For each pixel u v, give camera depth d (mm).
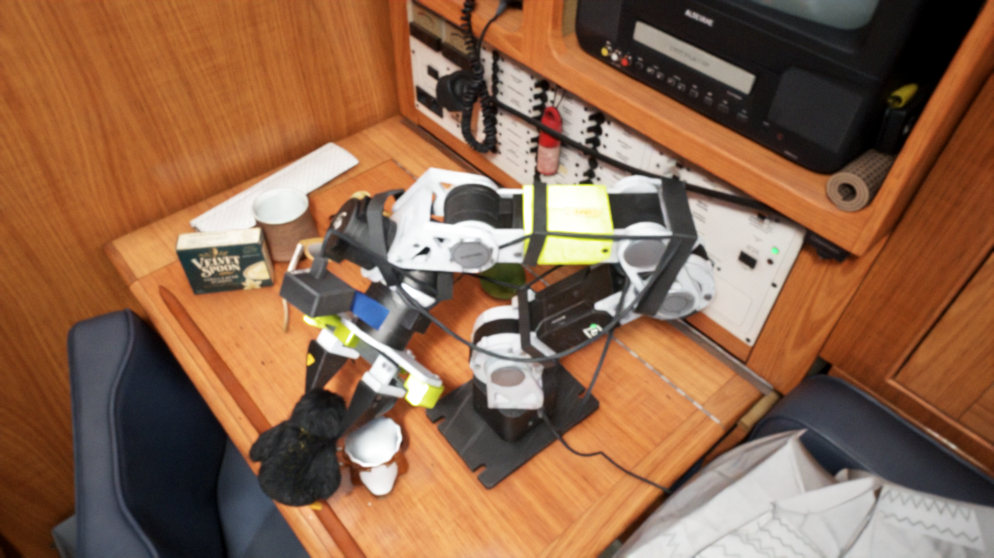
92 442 809
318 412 632
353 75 1177
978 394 665
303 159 1171
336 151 1184
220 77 1020
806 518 574
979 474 697
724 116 694
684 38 687
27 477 1206
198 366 895
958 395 682
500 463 793
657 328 943
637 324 948
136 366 907
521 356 707
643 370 895
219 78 1020
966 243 604
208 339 926
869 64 563
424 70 1150
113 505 759
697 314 922
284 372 889
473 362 734
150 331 974
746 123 678
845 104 593
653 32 710
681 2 668
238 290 986
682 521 608
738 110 678
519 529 751
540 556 732
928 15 535
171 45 947
